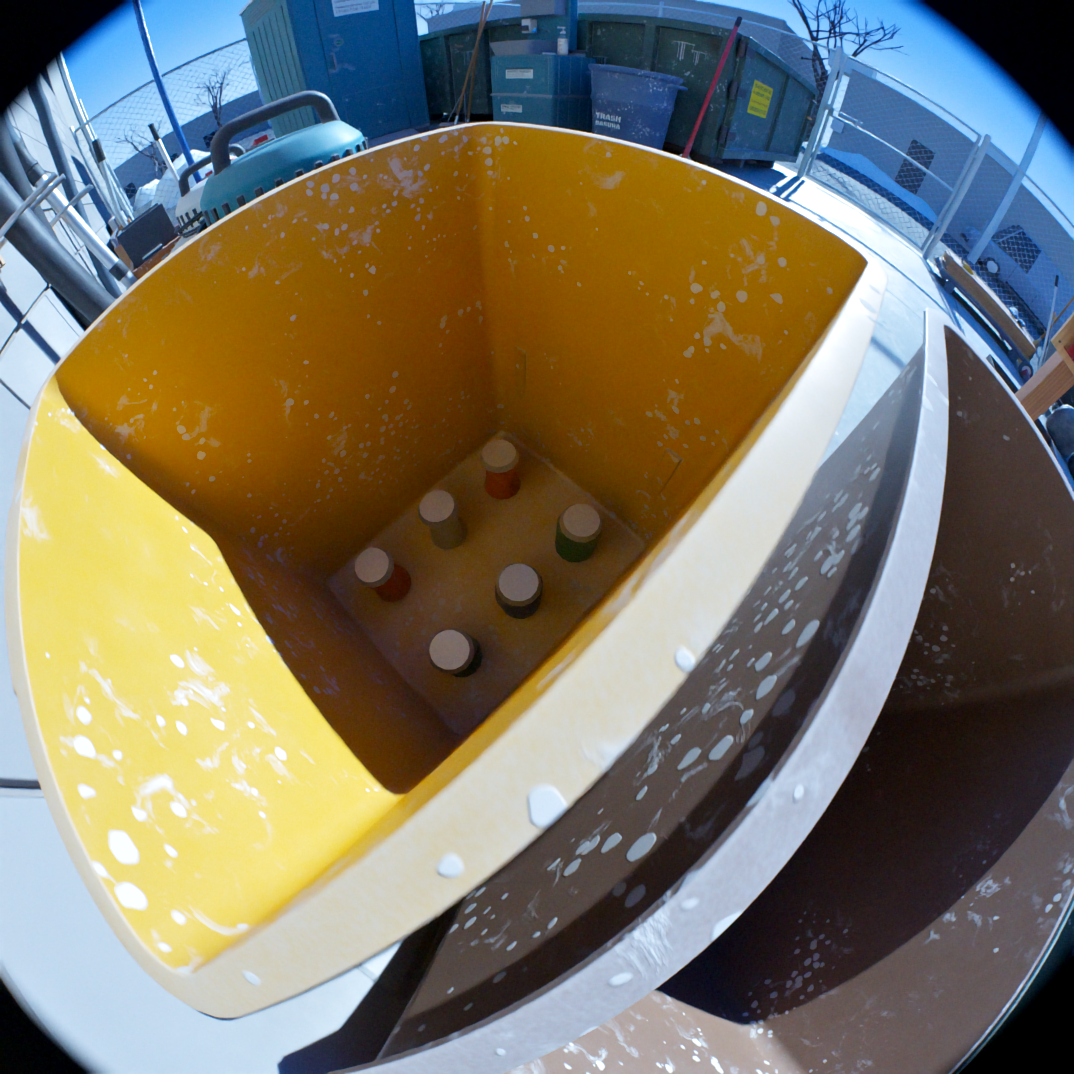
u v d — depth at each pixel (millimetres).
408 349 449
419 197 292
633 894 76
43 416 124
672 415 423
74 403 164
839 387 92
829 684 65
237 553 373
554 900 103
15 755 53
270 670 262
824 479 250
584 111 1493
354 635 554
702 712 156
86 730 76
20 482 92
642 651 66
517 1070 62
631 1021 127
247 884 92
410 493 671
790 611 149
